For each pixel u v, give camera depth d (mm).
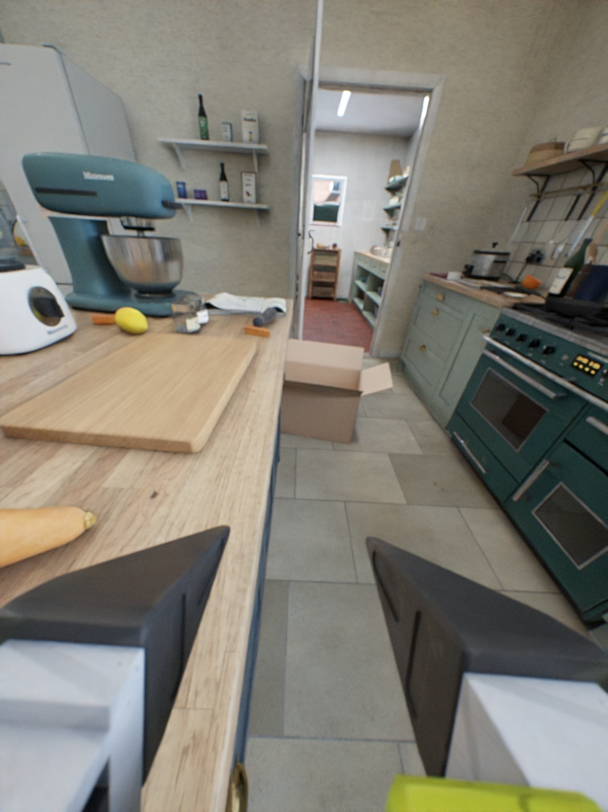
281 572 1078
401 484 1499
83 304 763
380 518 1310
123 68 1871
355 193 4741
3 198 2294
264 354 588
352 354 1874
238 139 2061
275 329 741
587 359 944
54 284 569
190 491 275
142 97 1946
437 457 1703
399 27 1750
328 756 708
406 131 4107
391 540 1218
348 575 1082
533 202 1907
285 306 936
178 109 1976
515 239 2047
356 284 5191
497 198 2239
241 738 572
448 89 1898
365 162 4506
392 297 2701
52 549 220
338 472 1548
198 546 79
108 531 235
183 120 2008
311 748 717
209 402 375
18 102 1521
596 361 916
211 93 1928
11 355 513
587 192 1555
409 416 2079
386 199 4782
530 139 1978
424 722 55
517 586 1085
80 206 677
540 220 1842
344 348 1896
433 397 2000
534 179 1922
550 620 54
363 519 1300
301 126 2009
